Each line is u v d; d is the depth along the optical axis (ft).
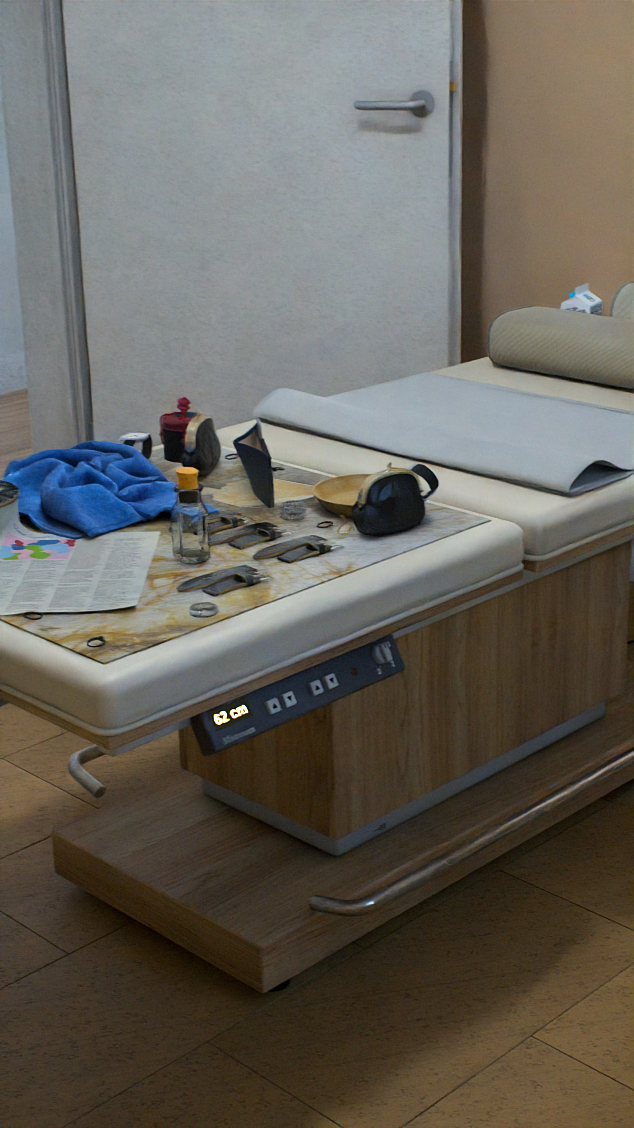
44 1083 6.954
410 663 7.885
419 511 7.206
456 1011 7.355
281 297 12.269
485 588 7.228
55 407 13.602
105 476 7.539
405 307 11.909
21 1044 7.209
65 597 6.546
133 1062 7.070
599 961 7.694
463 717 8.282
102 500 7.321
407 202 11.651
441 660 8.051
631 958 7.711
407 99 11.416
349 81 11.537
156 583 6.676
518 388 9.610
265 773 8.045
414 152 11.516
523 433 8.634
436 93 11.323
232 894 7.667
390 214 11.729
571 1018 7.287
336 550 6.999
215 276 12.427
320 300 12.153
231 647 6.178
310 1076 6.951
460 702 8.236
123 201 12.530
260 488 7.645
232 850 8.048
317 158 11.810
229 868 7.888
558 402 9.229
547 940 7.868
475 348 12.906
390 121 11.513
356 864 7.894
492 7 11.976
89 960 7.804
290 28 11.583
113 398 13.126
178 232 12.432
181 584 6.609
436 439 8.309
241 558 6.933
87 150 12.512
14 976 7.696
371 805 7.918
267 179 12.012
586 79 11.565
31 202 13.114
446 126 11.368
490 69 12.127
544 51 11.754
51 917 8.166
